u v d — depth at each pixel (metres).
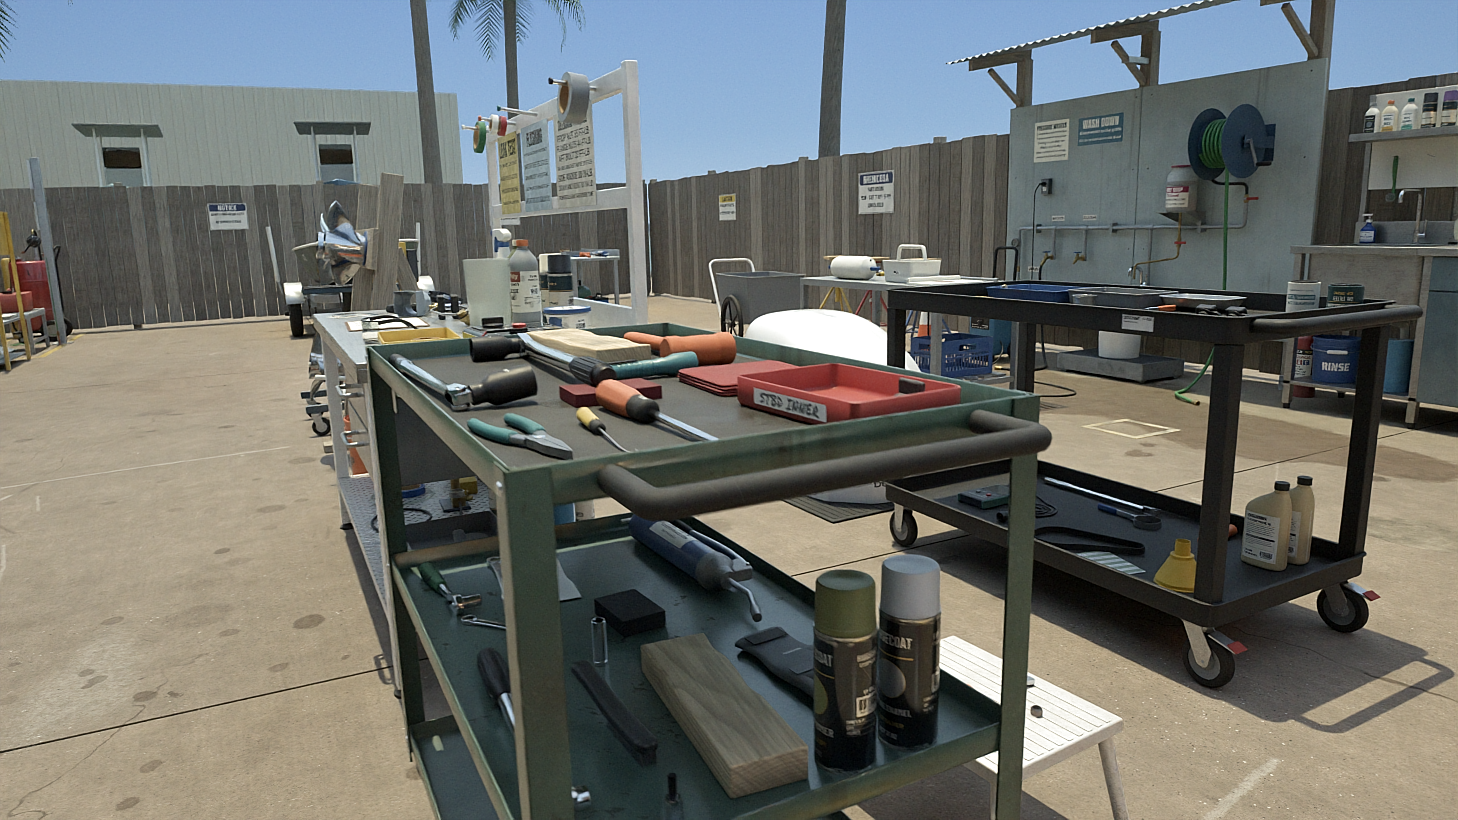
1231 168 5.287
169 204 11.562
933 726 0.985
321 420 4.949
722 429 0.936
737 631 1.289
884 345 3.646
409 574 1.537
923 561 0.979
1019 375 3.227
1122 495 2.942
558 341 1.419
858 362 1.182
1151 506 2.781
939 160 8.432
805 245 10.626
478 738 1.030
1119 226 6.407
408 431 2.063
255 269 12.142
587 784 0.939
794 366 1.237
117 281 11.431
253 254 12.102
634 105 2.155
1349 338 4.959
